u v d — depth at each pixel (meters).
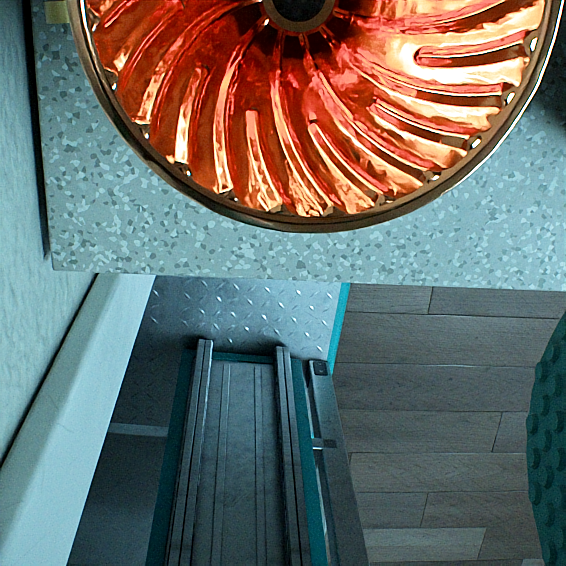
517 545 1.659
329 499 0.870
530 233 0.271
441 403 1.434
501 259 0.276
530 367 1.407
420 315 1.330
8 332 0.230
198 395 0.995
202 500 0.829
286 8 0.226
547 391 0.084
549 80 0.243
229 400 1.036
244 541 0.777
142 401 1.208
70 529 0.267
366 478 1.517
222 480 0.864
